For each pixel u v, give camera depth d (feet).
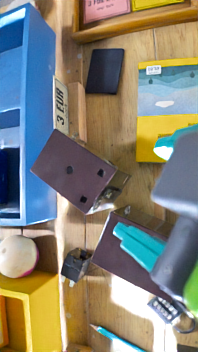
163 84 1.245
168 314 1.229
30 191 1.251
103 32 1.405
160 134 1.241
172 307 1.215
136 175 1.370
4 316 1.585
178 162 0.265
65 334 1.487
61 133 1.073
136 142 1.379
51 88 1.525
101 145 1.454
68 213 1.513
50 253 1.547
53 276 1.460
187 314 1.206
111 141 1.432
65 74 1.566
